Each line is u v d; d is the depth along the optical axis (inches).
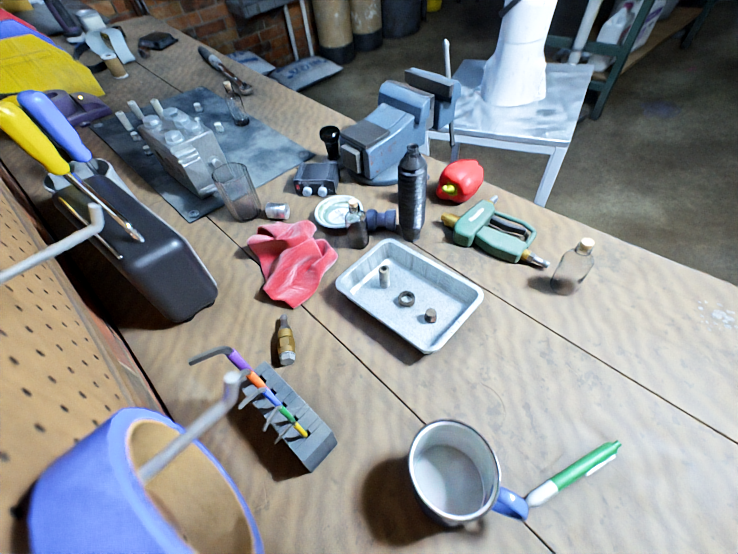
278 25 129.22
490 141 38.78
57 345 11.14
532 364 20.30
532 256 24.05
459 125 39.52
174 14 109.63
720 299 22.02
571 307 22.37
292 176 33.55
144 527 4.92
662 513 16.12
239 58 113.30
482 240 25.19
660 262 23.95
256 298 24.86
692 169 82.15
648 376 19.52
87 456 5.54
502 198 29.14
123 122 39.79
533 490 16.53
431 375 20.33
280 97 43.56
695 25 110.80
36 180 35.71
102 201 20.38
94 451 5.56
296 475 17.84
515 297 23.13
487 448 15.09
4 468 6.08
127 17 103.81
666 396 18.88
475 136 39.14
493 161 91.19
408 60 132.30
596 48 89.70
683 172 81.85
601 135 93.26
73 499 5.13
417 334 21.89
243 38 123.93
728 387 19.02
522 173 87.16
